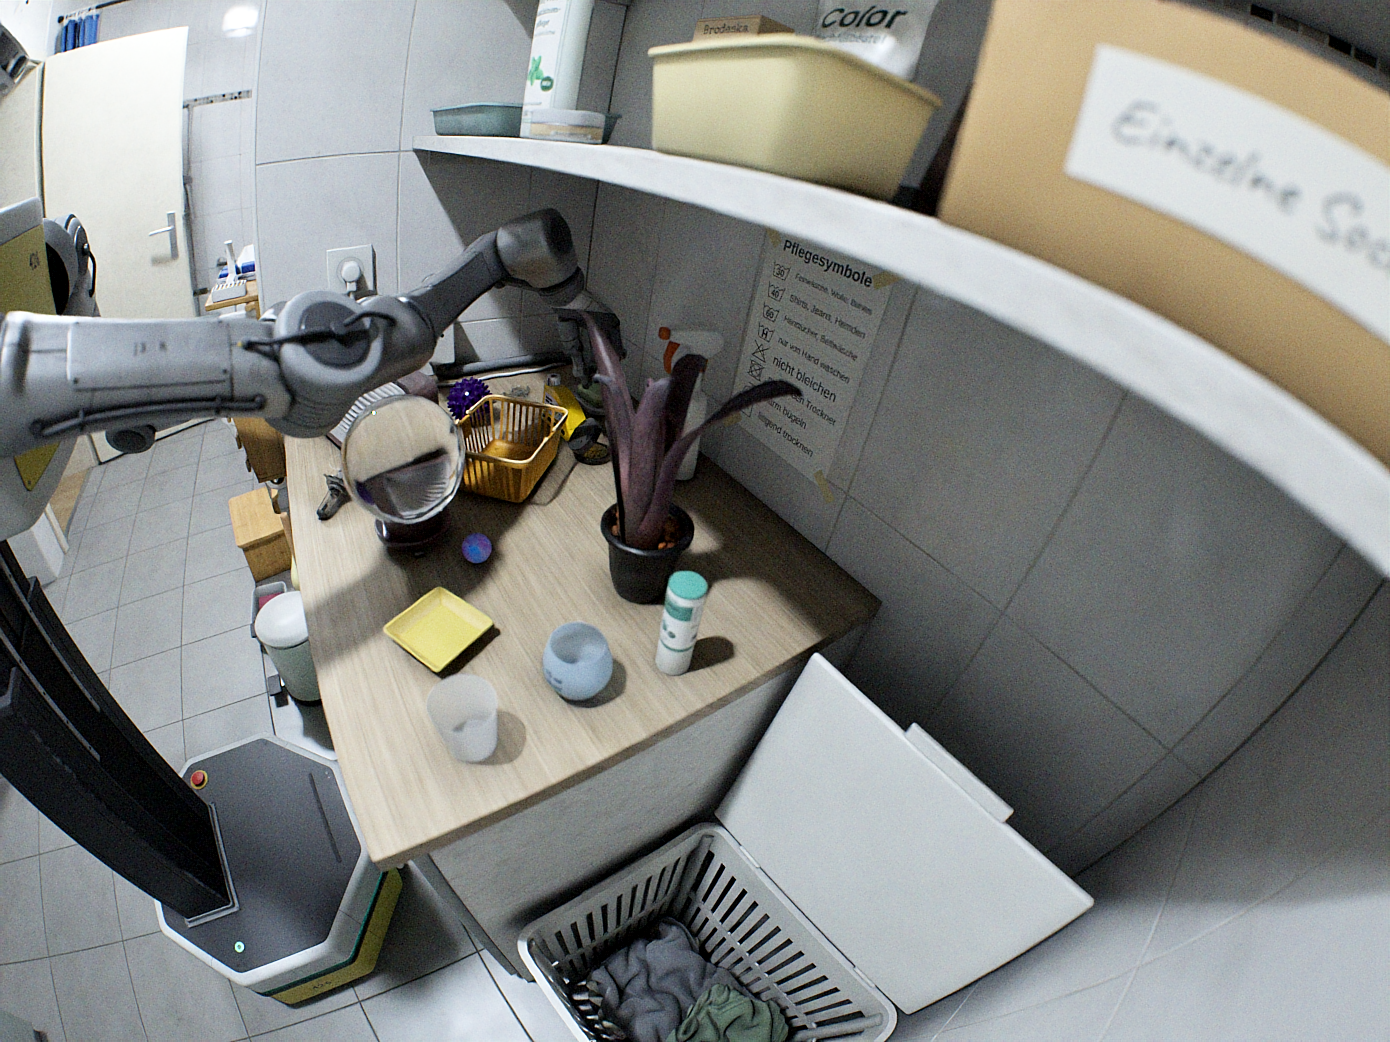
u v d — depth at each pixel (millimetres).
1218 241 119
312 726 1202
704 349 763
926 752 519
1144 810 473
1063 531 511
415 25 601
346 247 755
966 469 585
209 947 524
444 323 520
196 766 785
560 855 548
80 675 428
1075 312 146
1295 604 330
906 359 608
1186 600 418
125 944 522
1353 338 93
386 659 492
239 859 686
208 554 1528
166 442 1939
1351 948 92
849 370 672
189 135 1678
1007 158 161
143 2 987
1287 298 107
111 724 475
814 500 777
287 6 446
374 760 405
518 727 474
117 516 1491
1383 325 83
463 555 636
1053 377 481
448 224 860
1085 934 389
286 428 382
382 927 827
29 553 1013
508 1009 815
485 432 867
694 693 550
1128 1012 222
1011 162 161
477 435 856
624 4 767
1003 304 164
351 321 374
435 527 627
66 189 979
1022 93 147
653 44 767
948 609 645
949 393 577
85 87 798
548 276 646
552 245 607
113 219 1263
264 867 699
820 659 607
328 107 599
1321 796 202
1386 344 84
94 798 356
